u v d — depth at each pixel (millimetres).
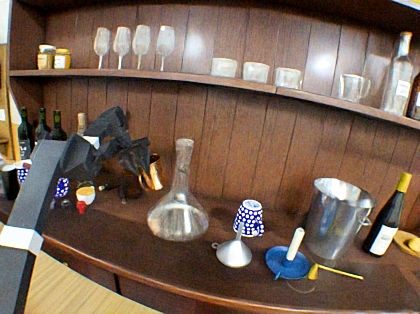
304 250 575
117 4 682
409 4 373
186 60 708
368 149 677
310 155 725
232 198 826
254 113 721
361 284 437
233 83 528
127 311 314
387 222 510
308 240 575
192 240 573
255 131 738
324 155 716
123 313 308
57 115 674
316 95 498
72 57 777
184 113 764
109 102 804
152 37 702
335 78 635
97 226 549
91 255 440
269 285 439
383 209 535
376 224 545
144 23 691
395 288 412
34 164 227
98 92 801
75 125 866
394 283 430
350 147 689
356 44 586
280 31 626
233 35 657
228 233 628
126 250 486
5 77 890
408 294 387
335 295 408
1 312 124
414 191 678
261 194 800
